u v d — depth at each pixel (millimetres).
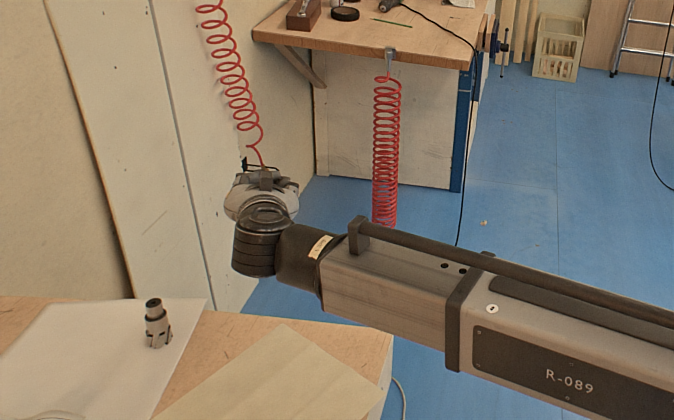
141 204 1507
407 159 2814
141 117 1471
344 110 2706
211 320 961
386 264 629
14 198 1185
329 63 2600
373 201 2252
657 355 531
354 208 2691
